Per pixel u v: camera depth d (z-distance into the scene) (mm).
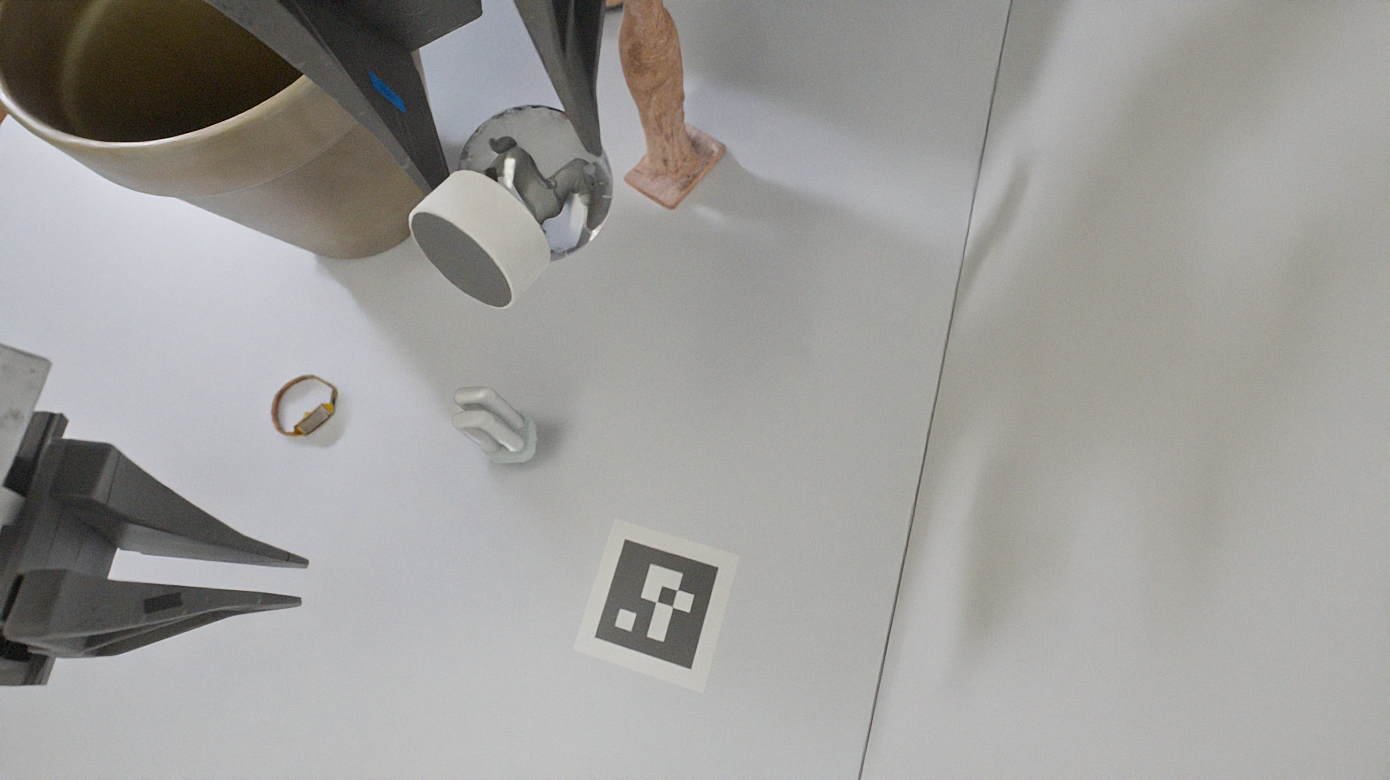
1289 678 122
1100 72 312
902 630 411
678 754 431
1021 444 289
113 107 469
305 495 515
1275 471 138
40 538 231
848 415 495
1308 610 121
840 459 485
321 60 249
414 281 570
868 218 548
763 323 526
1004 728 232
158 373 565
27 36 429
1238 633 136
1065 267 291
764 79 605
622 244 562
